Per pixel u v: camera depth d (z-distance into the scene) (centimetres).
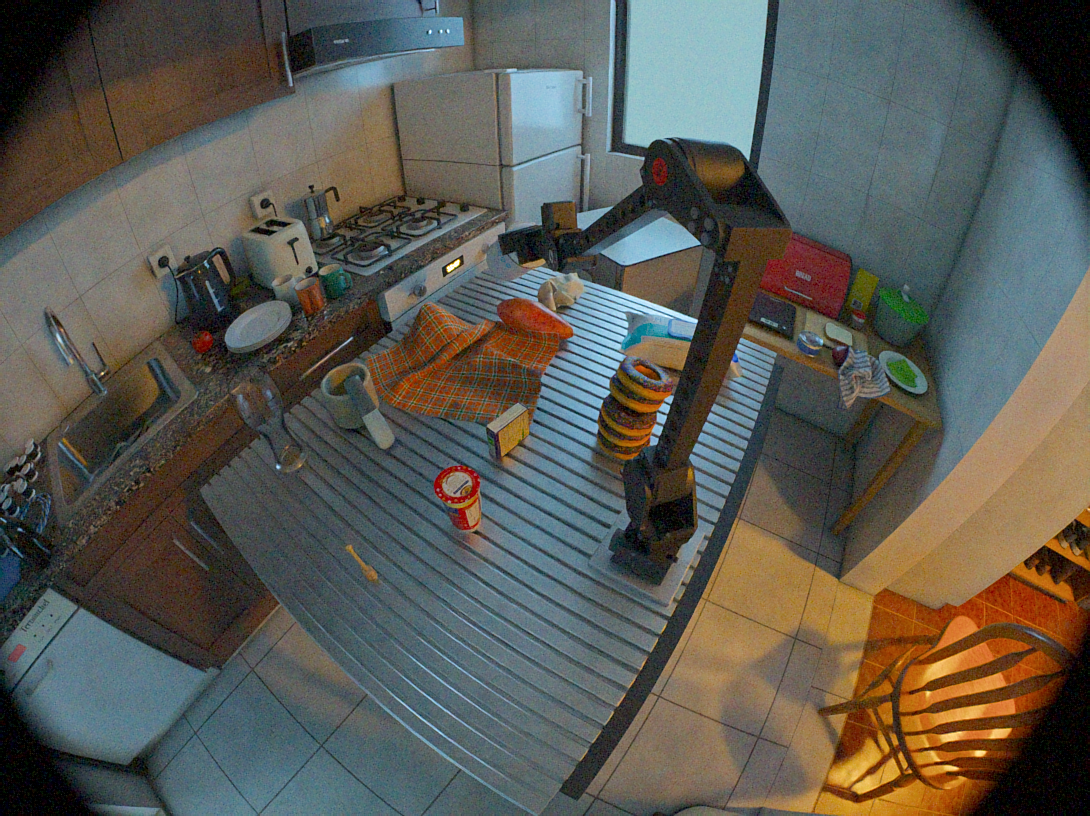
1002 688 36.7
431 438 85.9
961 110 73.3
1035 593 104.0
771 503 166.5
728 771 93.9
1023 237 60.6
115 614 68.2
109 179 71.4
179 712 95.7
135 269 91.9
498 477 79.3
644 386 70.9
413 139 156.0
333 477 79.0
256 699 108.6
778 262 138.4
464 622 60.1
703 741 103.0
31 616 44.7
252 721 102.3
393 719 111.0
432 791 94.1
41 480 64.5
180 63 56.5
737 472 78.9
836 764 86.4
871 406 162.1
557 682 53.4
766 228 29.0
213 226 111.5
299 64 80.7
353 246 136.0
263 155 115.0
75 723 52.2
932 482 94.4
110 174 71.0
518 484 78.2
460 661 55.7
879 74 86.5
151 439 76.3
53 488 62.9
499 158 144.1
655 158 34.0
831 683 108.6
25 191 38.5
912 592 121.9
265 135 111.4
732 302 34.2
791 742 96.6
